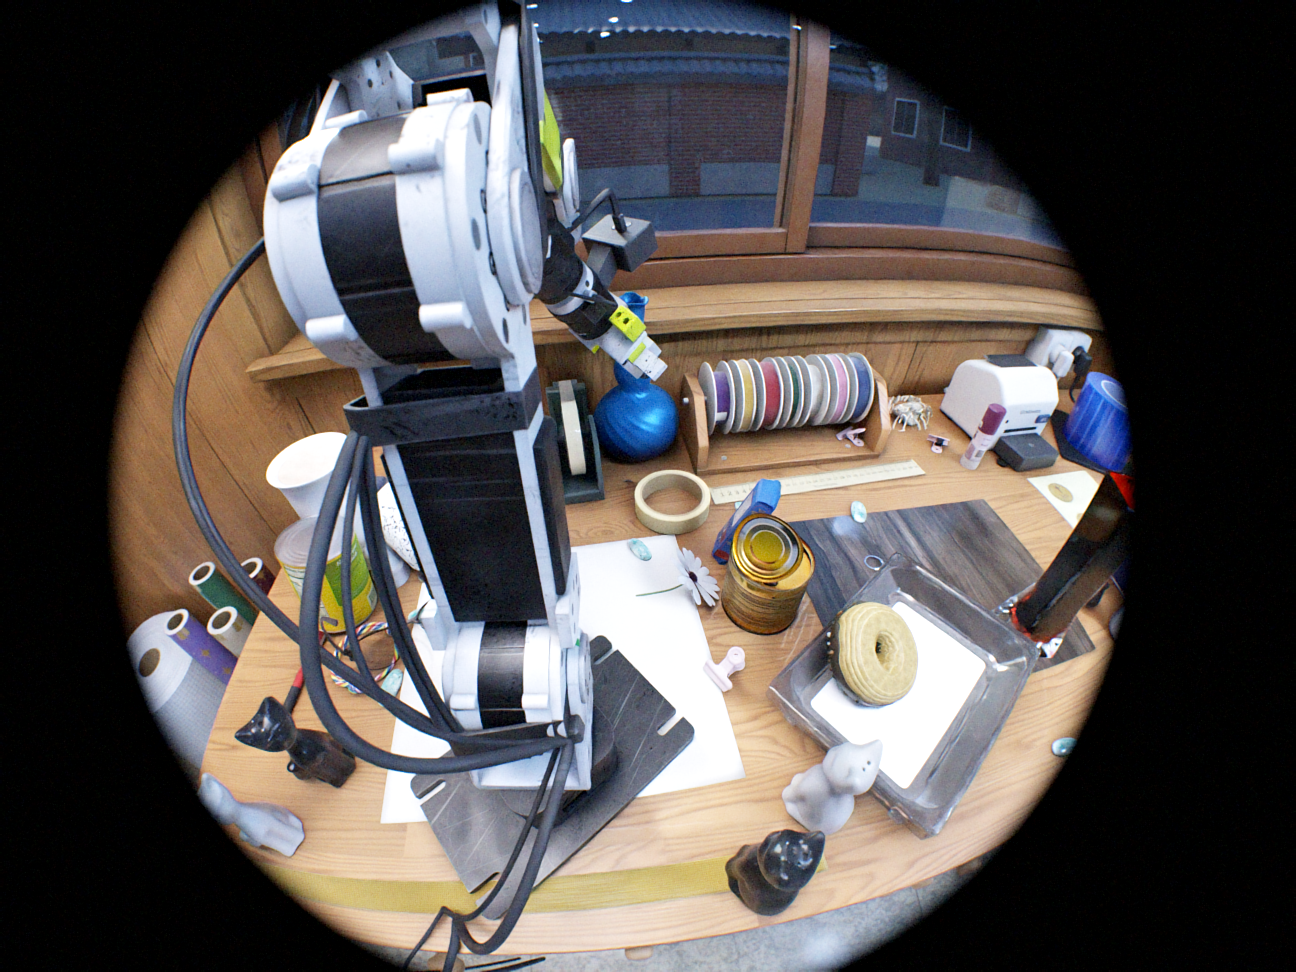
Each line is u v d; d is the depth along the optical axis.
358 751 0.163
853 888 0.279
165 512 0.768
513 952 0.262
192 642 0.675
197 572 0.748
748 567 0.402
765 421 0.605
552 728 0.231
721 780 0.344
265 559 0.886
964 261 0.677
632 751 0.355
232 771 0.346
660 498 0.586
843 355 0.600
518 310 0.171
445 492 0.195
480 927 0.274
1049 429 0.665
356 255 0.116
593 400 0.714
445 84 0.188
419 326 0.134
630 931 0.272
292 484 0.419
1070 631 0.403
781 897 0.248
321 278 0.119
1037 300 0.654
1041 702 0.358
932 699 0.371
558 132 0.265
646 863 0.304
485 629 0.243
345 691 0.409
